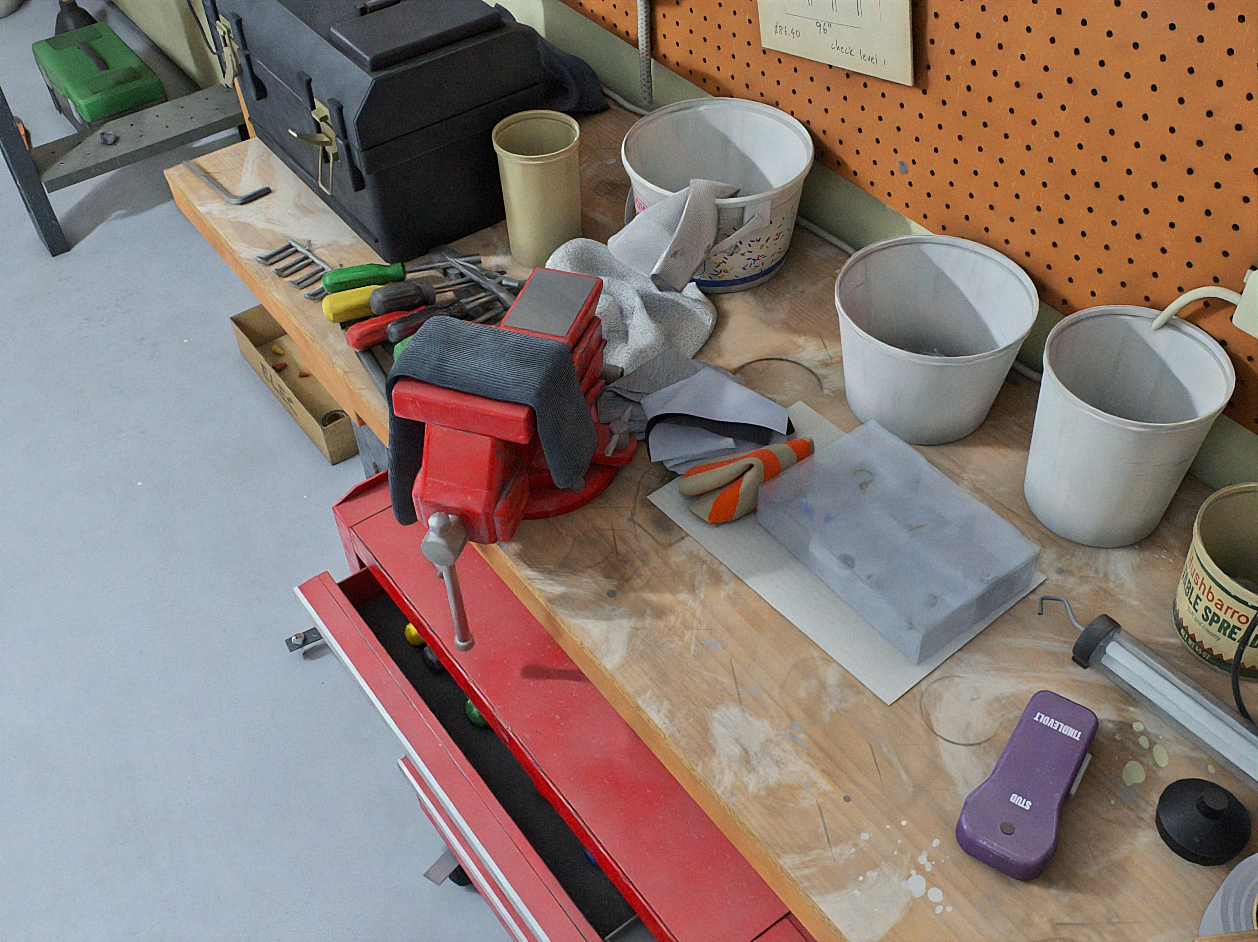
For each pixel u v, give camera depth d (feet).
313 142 4.333
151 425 8.174
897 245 4.001
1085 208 3.589
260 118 5.109
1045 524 3.667
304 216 4.905
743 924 3.221
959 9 3.638
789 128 4.487
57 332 8.876
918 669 3.335
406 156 4.335
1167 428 3.210
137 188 10.143
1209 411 3.431
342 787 6.277
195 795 6.269
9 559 7.399
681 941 3.194
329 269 4.626
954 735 3.197
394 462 3.515
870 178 4.288
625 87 5.456
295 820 6.157
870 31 3.901
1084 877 2.922
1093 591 3.506
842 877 2.939
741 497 3.615
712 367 4.042
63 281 9.295
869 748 3.177
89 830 6.151
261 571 7.278
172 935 5.766
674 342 4.257
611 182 5.010
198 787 6.300
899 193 4.202
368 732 6.497
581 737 3.622
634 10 4.990
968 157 3.872
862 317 4.086
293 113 4.695
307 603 4.164
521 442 3.273
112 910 5.859
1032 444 3.625
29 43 11.954
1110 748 3.158
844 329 3.793
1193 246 3.350
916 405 3.768
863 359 3.755
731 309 4.426
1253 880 2.742
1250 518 3.363
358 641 4.043
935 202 4.081
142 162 10.415
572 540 3.693
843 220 4.642
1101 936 2.824
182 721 6.576
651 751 3.583
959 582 3.536
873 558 3.606
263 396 8.340
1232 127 3.101
